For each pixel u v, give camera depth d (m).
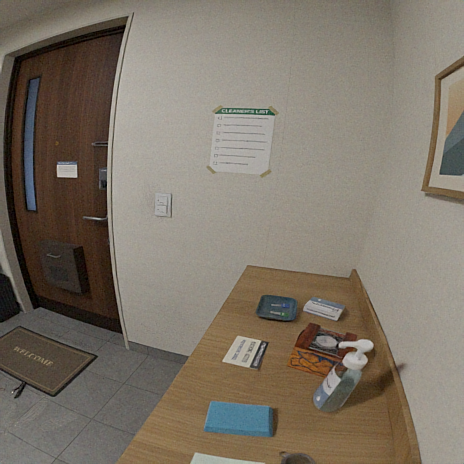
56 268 1.422
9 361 1.137
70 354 1.322
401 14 0.504
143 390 1.144
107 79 1.038
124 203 1.110
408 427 0.270
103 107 1.094
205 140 0.937
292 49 0.742
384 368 0.449
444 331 0.328
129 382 1.188
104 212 1.289
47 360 1.226
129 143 1.009
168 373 1.298
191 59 0.831
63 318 1.683
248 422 0.329
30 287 1.667
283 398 0.402
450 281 0.356
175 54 0.834
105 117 1.109
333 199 0.906
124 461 0.239
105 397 1.052
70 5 0.803
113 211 1.138
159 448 0.275
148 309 1.296
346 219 0.919
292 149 0.879
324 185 0.897
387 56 0.671
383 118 0.764
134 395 1.099
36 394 0.961
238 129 0.895
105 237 1.342
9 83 1.115
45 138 1.229
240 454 0.275
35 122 1.207
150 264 1.188
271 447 0.290
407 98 0.600
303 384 0.439
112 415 0.943
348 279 0.970
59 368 1.185
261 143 0.895
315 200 0.923
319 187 0.904
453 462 0.147
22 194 1.404
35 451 0.618
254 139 0.895
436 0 0.288
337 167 0.864
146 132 0.977
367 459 0.248
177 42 0.812
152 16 0.779
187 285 1.180
